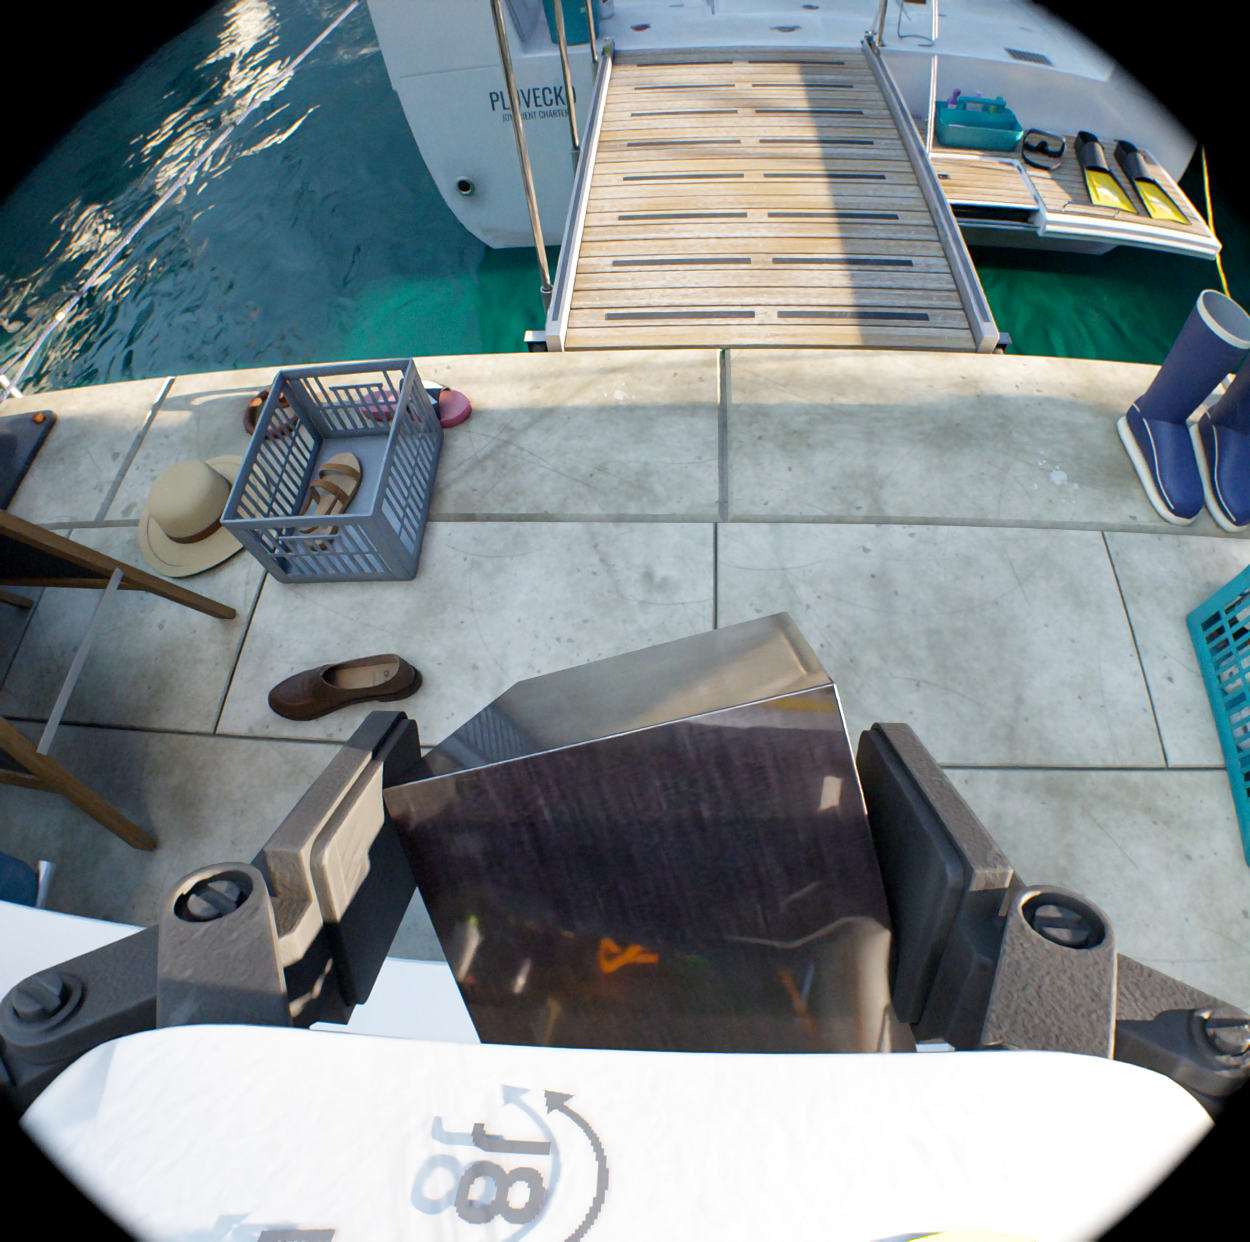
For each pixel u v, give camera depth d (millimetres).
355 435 1519
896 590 1238
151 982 68
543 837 97
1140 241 2174
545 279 1642
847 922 91
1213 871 961
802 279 1661
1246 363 1131
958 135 2370
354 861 89
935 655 1174
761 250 1729
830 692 86
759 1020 97
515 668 1231
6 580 1135
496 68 2523
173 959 64
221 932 69
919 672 1162
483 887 100
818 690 86
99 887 1103
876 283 1637
